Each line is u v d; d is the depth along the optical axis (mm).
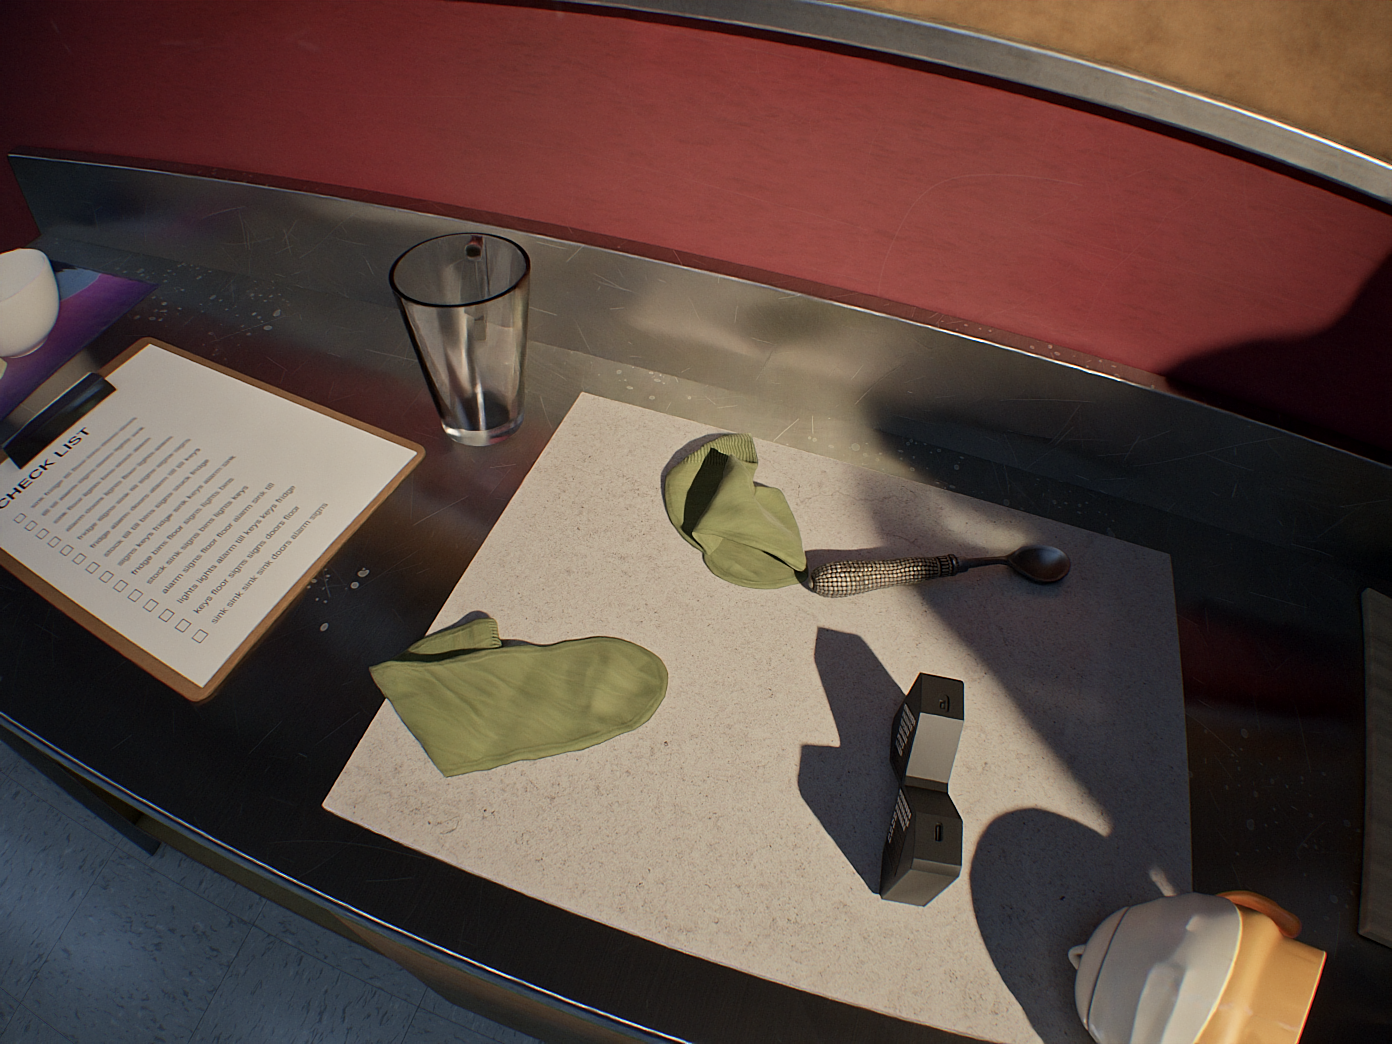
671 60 463
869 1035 326
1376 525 499
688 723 421
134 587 447
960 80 420
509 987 349
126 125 620
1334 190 384
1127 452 534
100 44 561
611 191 543
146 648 421
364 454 535
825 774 407
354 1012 1047
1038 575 502
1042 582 502
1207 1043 250
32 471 503
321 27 507
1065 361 504
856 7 391
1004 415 547
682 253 554
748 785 400
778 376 586
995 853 382
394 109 542
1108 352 511
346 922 613
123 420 543
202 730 397
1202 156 402
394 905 349
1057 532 532
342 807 375
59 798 1195
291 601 456
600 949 345
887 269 522
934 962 345
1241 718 444
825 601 481
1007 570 507
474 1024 1057
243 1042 994
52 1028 949
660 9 421
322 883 352
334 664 432
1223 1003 253
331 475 520
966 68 395
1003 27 380
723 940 348
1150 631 480
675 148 506
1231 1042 247
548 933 348
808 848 380
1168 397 493
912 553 511
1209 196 416
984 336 514
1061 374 509
